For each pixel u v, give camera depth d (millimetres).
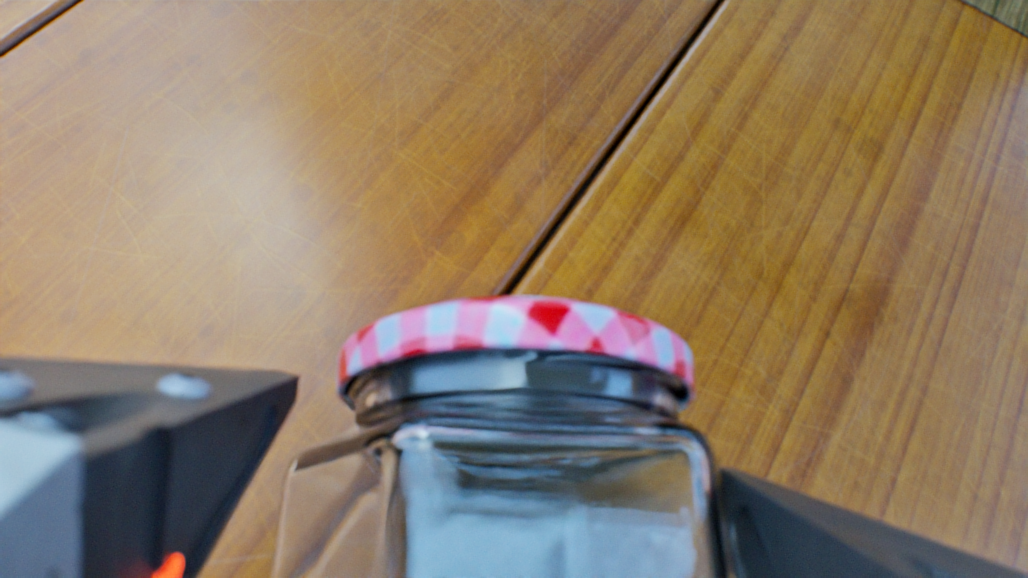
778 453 180
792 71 245
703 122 228
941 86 254
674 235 206
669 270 200
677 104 230
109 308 171
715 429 181
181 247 181
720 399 185
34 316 168
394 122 209
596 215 205
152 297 174
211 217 187
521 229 199
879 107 244
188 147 195
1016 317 212
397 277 187
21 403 56
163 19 214
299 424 166
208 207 188
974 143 243
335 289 183
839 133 235
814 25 258
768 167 223
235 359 170
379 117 209
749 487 101
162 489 64
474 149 209
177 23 214
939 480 184
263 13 221
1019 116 254
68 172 186
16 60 200
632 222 206
